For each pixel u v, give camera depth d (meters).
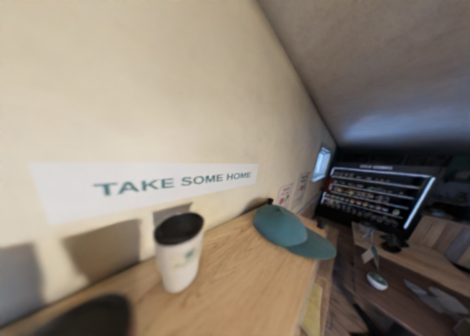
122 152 0.179
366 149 2.625
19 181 0.127
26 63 0.115
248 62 0.301
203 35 0.214
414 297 0.651
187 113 0.229
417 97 0.598
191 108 0.232
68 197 0.152
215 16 0.220
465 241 1.381
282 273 0.233
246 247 0.294
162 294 0.185
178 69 0.201
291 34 0.340
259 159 0.456
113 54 0.149
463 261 1.396
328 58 0.410
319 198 2.626
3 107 0.112
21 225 0.135
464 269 1.395
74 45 0.130
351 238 1.882
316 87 0.573
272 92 0.404
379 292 0.665
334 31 0.325
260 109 0.382
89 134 0.152
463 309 0.609
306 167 1.026
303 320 0.630
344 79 0.506
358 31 0.321
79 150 0.150
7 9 0.103
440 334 0.511
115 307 0.085
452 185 2.499
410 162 2.882
